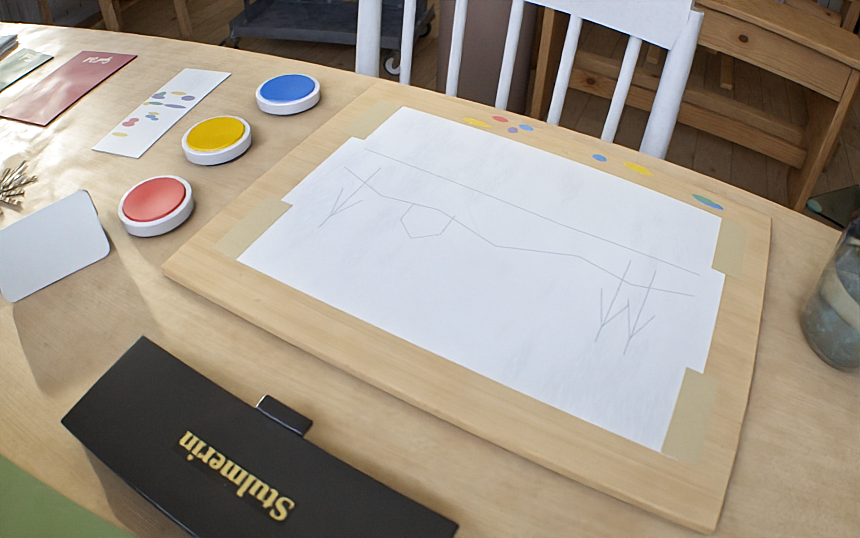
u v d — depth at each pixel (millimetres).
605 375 314
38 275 359
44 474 273
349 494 257
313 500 254
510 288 356
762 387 316
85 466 279
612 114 610
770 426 298
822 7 1679
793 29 1219
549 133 471
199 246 379
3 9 2114
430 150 450
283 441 274
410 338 330
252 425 279
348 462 289
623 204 411
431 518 249
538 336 332
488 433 292
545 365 318
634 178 434
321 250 376
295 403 312
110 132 491
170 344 336
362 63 721
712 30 1349
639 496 266
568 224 395
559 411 300
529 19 1615
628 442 286
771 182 1714
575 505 273
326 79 545
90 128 500
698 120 1661
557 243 383
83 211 368
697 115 1652
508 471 287
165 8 2649
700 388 306
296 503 253
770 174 1744
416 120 478
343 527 246
